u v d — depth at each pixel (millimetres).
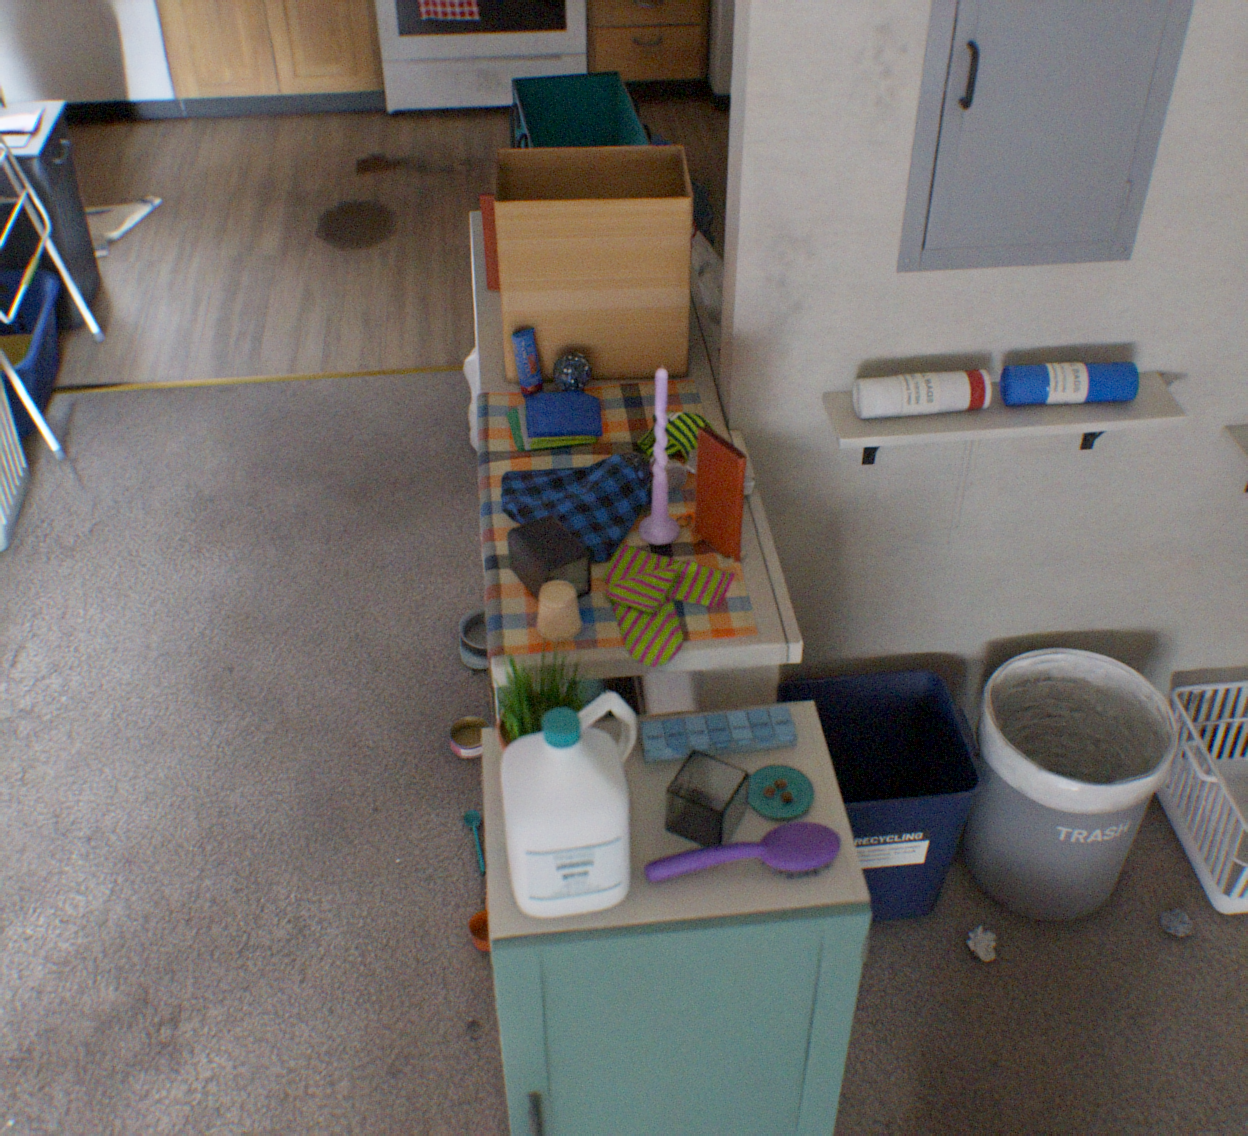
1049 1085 2422
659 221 2231
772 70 1935
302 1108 2375
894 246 2132
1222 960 2615
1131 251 2185
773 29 1900
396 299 4393
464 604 3331
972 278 2184
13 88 5168
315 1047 2461
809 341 2219
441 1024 2497
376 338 4219
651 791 1852
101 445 3794
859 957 1770
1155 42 1970
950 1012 2527
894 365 2268
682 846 1785
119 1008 2514
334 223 4764
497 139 5288
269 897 2697
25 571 3403
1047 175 2077
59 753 2966
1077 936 2651
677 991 1779
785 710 1929
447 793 2896
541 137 2711
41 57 5112
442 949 2614
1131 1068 2448
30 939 2620
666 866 1726
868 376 2276
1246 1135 2358
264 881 2725
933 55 1946
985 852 2667
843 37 1919
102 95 5224
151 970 2572
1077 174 2082
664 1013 1807
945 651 2699
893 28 1919
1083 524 2537
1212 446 2460
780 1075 1938
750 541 2088
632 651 1904
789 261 2125
